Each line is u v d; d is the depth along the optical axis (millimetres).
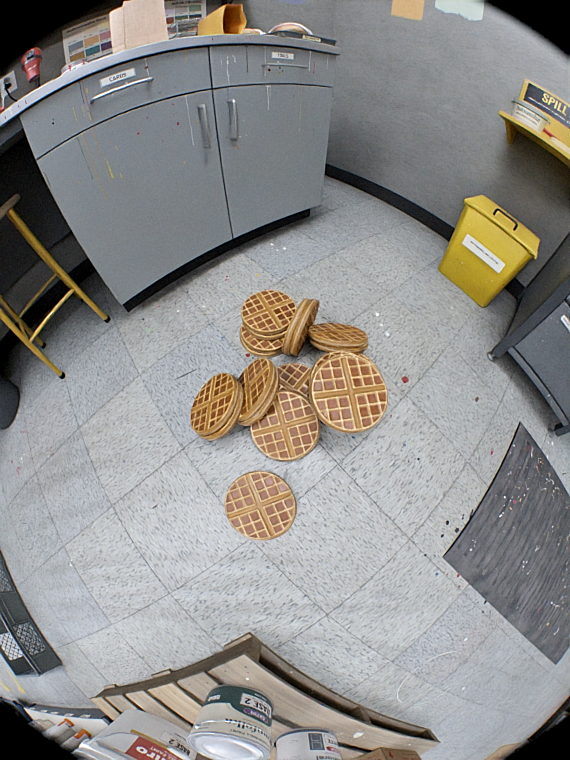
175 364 754
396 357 784
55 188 286
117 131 286
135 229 567
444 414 707
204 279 911
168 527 557
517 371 786
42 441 617
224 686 274
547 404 727
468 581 482
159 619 432
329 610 478
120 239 554
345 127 996
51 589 389
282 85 397
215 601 479
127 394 708
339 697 318
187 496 597
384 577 515
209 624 445
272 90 404
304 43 242
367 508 597
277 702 260
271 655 400
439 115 579
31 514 497
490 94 288
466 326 860
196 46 163
